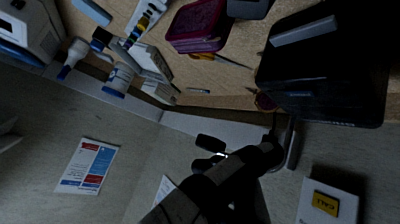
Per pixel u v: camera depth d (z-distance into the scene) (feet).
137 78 3.337
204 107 2.747
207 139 1.099
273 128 1.410
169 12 1.106
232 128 1.862
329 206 1.036
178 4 1.007
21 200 2.462
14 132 2.391
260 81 0.757
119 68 2.617
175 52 1.640
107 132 3.102
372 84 0.565
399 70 0.894
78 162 2.832
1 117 2.316
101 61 2.943
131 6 1.194
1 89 2.308
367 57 0.506
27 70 2.334
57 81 2.523
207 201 0.292
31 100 2.479
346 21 0.566
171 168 2.732
